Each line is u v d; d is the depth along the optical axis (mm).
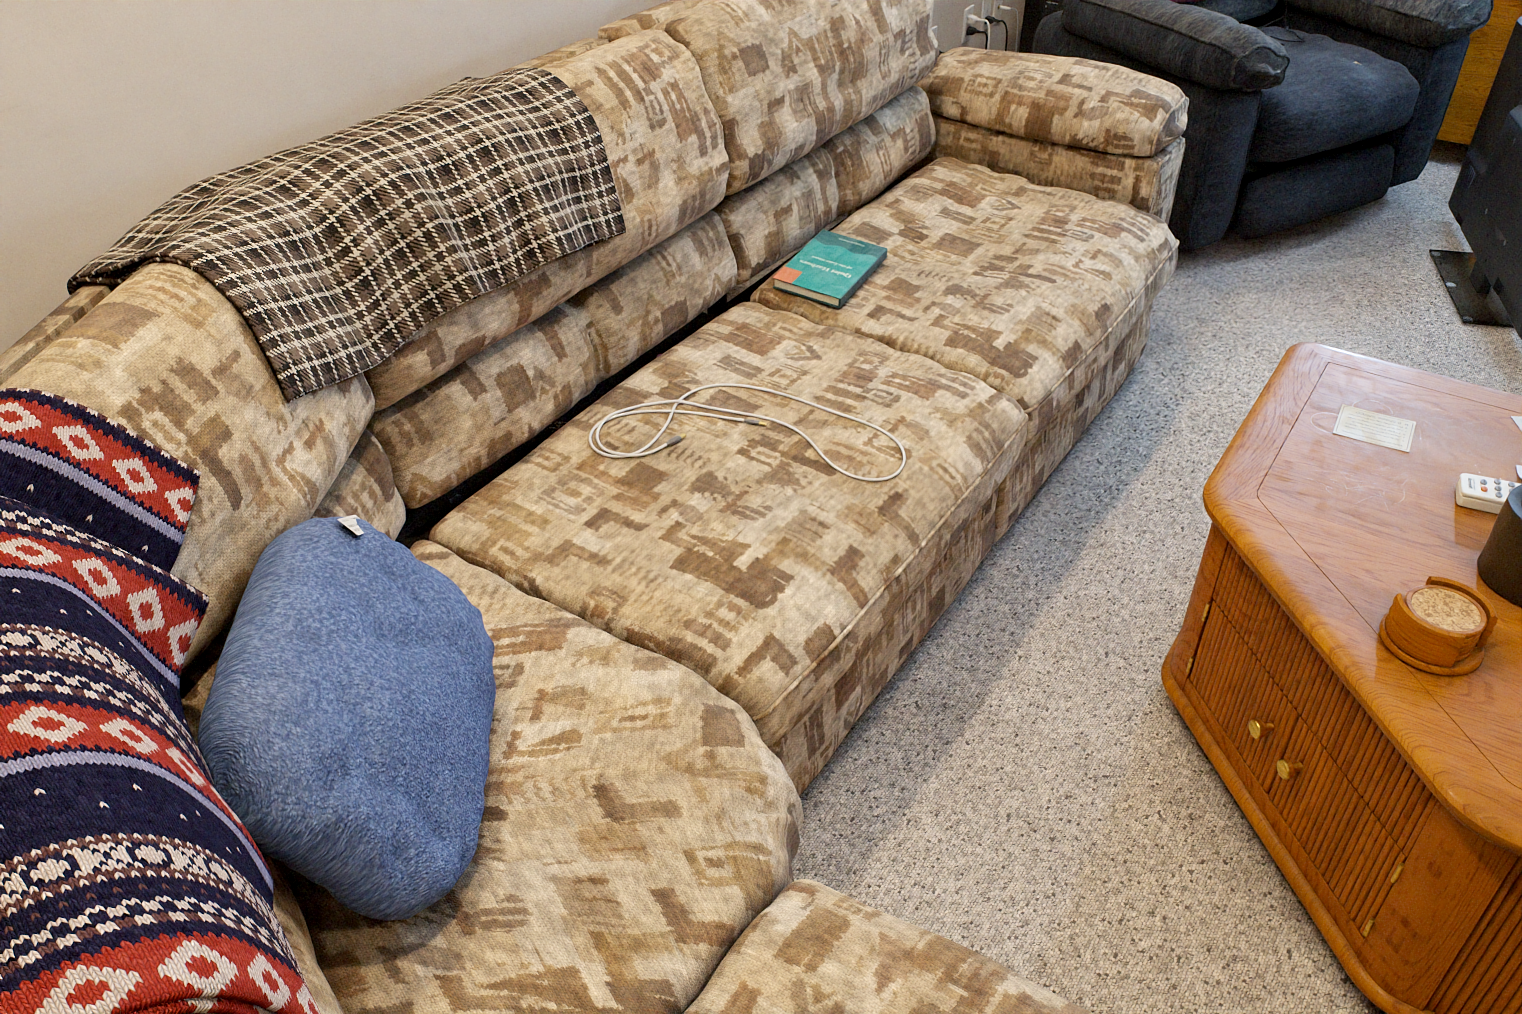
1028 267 2578
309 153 1825
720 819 1457
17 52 1674
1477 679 1586
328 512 1671
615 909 1347
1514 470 1949
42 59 1704
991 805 2005
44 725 885
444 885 1260
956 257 2637
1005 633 2328
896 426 2098
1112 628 2338
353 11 2101
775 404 2159
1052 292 2477
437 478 1896
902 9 2745
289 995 821
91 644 1013
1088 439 2843
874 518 1926
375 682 1259
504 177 1860
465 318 1845
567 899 1342
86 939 739
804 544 1848
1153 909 1851
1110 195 2912
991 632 2330
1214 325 3266
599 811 1447
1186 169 3303
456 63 2333
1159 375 3066
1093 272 2572
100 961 725
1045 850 1935
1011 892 1874
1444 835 1500
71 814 822
